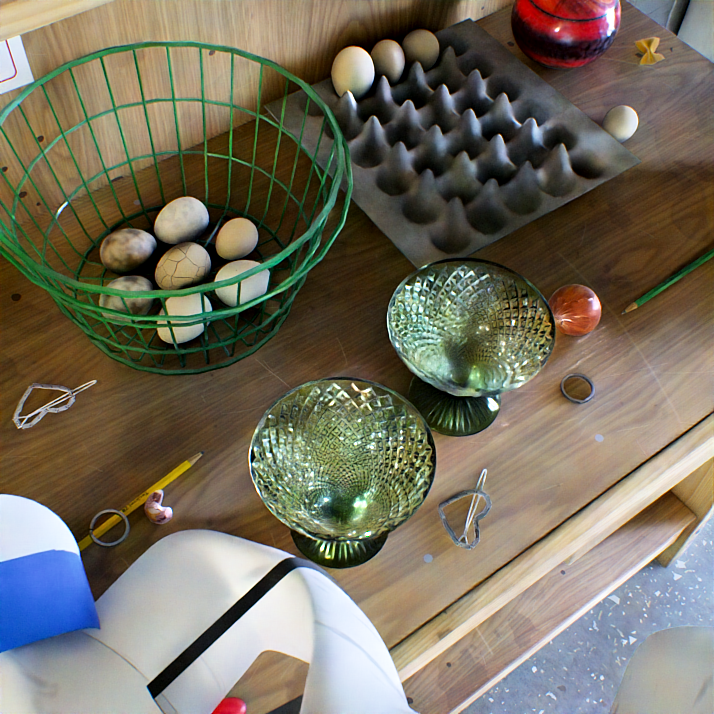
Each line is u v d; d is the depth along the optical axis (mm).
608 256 993
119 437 845
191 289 724
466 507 821
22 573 414
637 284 973
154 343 904
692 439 871
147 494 807
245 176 1034
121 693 401
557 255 990
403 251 953
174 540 455
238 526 802
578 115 1080
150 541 790
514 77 1113
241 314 928
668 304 960
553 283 968
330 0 1029
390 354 909
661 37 1207
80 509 804
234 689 726
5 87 853
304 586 400
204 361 895
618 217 1025
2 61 836
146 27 907
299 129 1045
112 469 826
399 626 759
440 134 1032
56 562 422
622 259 991
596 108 1124
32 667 400
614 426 875
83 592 422
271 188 959
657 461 856
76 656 407
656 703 288
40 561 420
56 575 419
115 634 416
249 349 905
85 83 909
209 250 972
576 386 898
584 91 1140
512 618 1453
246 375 888
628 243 1004
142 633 417
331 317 931
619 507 830
